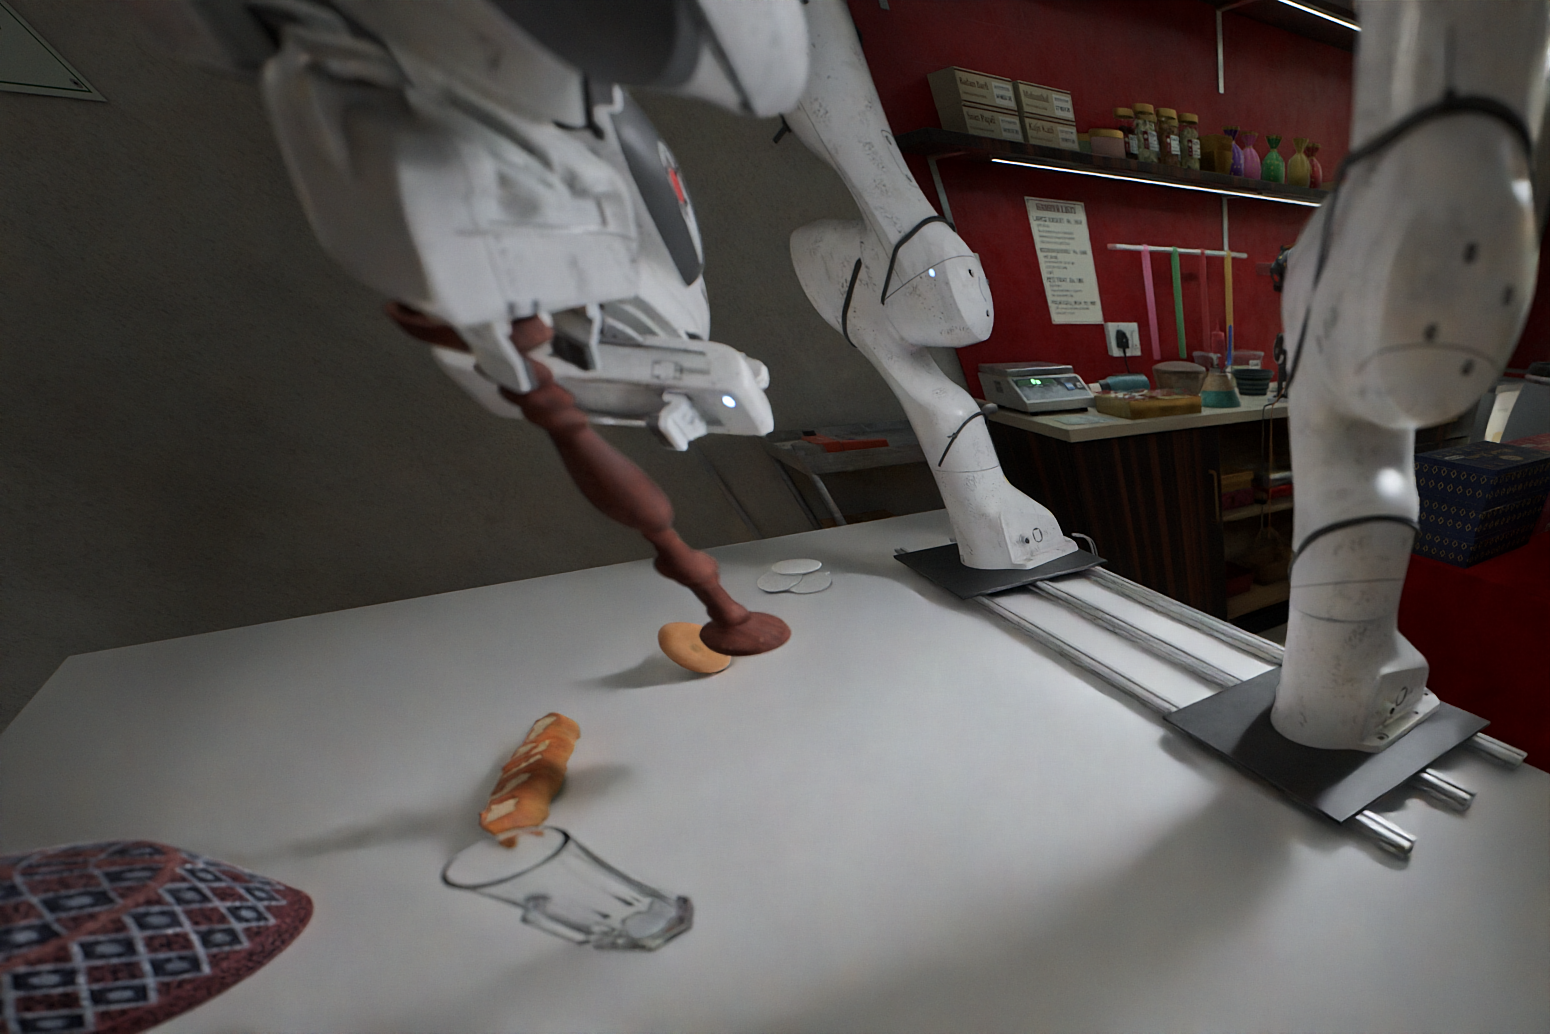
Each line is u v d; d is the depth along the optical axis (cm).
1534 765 134.9
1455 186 23.9
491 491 125.6
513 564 134.0
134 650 71.1
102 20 79.9
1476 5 22.4
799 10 25.8
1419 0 22.6
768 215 126.9
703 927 42.8
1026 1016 38.2
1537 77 24.4
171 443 100.5
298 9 24.5
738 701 65.6
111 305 90.9
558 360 39.6
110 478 98.9
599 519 138.3
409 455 116.3
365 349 106.6
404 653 72.0
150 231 89.6
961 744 60.4
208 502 105.8
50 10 77.8
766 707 64.8
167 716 61.0
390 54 33.4
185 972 36.6
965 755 59.0
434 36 23.0
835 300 65.6
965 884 46.4
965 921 43.7
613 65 20.9
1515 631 118.6
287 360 102.5
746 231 126.3
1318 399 37.6
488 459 122.8
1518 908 45.8
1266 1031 37.7
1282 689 56.0
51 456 94.9
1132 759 59.2
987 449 80.3
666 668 70.7
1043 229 157.2
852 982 39.7
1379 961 41.9
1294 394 38.6
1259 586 258.6
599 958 40.7
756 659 72.9
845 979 39.9
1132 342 186.9
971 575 88.5
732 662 72.2
